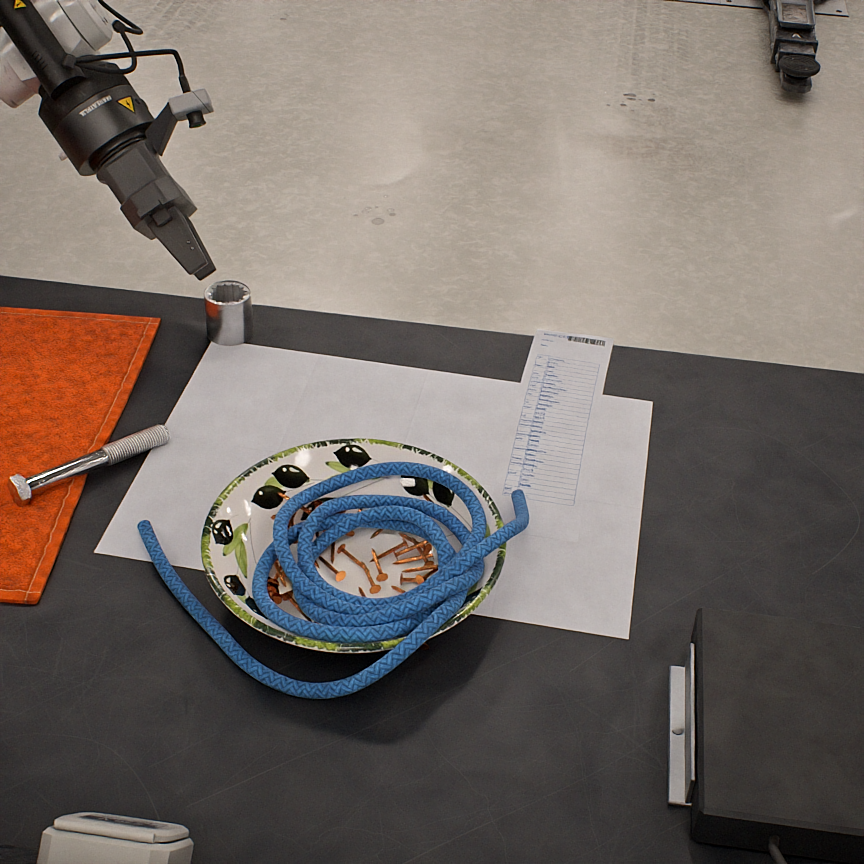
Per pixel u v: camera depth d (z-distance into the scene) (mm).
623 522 1096
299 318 1305
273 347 1266
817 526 1103
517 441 1171
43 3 1222
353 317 1310
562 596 1028
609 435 1183
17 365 1221
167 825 790
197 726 919
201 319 1297
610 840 863
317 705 938
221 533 1013
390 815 870
